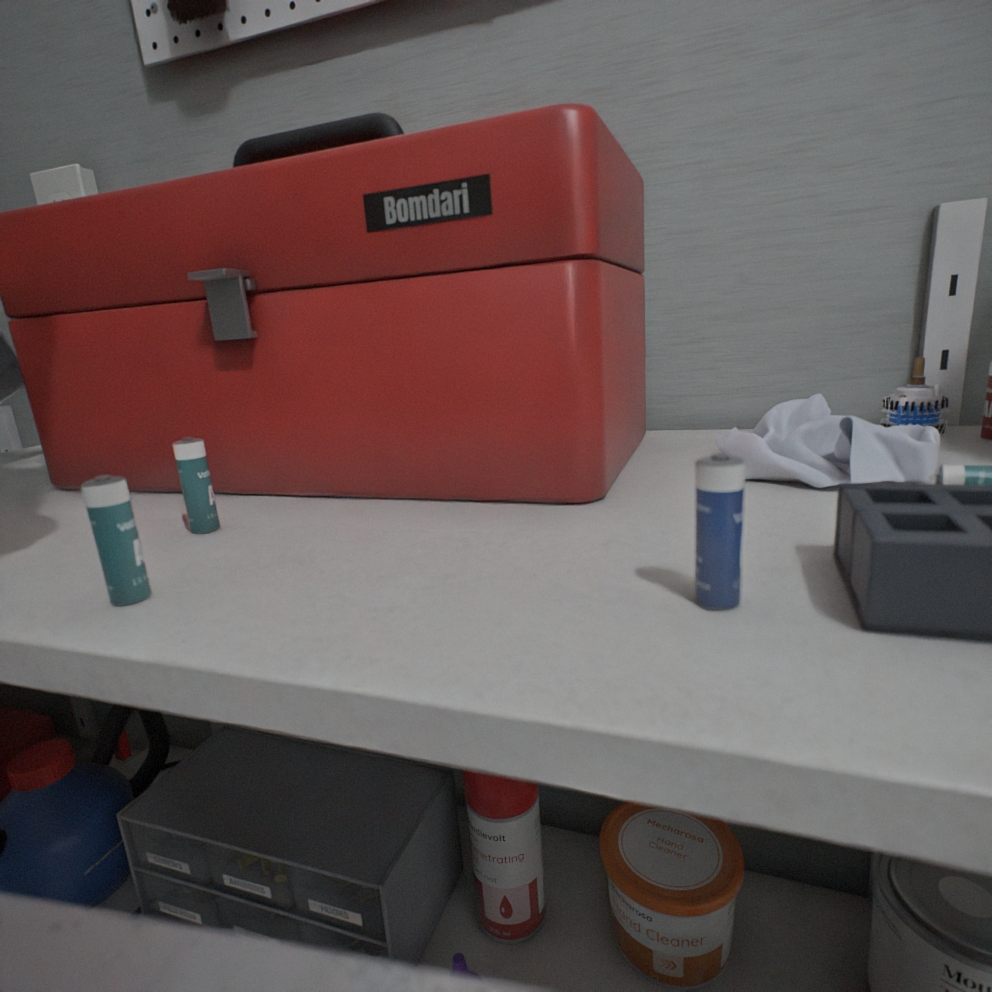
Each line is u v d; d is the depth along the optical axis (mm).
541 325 310
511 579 243
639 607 211
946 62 415
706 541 200
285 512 362
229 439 398
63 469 459
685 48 461
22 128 688
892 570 176
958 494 214
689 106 469
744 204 474
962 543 169
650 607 211
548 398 319
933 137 427
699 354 512
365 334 345
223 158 614
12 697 994
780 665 172
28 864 583
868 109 434
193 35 567
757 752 140
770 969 519
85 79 644
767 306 486
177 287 380
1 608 254
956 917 431
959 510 193
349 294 342
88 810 618
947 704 151
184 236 369
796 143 453
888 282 456
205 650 205
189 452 320
